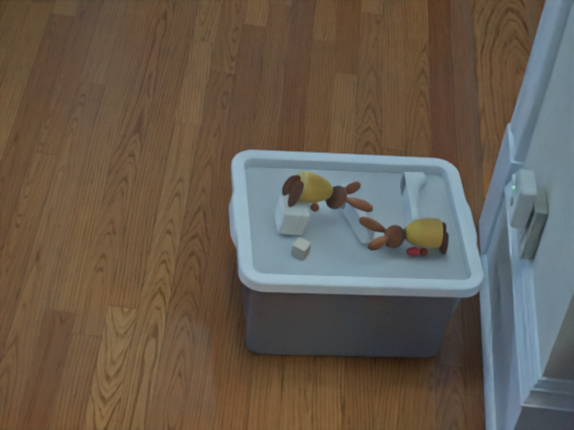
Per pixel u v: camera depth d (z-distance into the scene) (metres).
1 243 2.690
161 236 2.760
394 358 2.600
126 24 3.263
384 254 2.507
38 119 2.973
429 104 3.181
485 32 3.416
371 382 2.550
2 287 2.607
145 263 2.700
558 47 2.459
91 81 3.090
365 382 2.549
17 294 2.599
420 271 2.482
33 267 2.655
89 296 2.619
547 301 2.297
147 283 2.662
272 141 3.015
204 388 2.491
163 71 3.148
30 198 2.792
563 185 2.292
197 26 3.291
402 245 2.531
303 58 3.249
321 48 3.287
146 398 2.458
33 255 2.678
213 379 2.509
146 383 2.483
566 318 2.168
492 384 2.557
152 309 2.615
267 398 2.493
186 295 2.652
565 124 2.335
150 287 2.656
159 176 2.888
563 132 2.342
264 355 2.566
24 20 3.229
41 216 2.759
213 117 3.050
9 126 2.945
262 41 3.278
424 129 3.111
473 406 2.537
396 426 2.482
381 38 3.348
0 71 3.078
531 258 2.450
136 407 2.440
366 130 3.083
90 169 2.878
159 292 2.649
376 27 3.379
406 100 3.181
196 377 2.508
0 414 2.389
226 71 3.176
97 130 2.971
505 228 2.650
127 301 2.622
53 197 2.803
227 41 3.261
